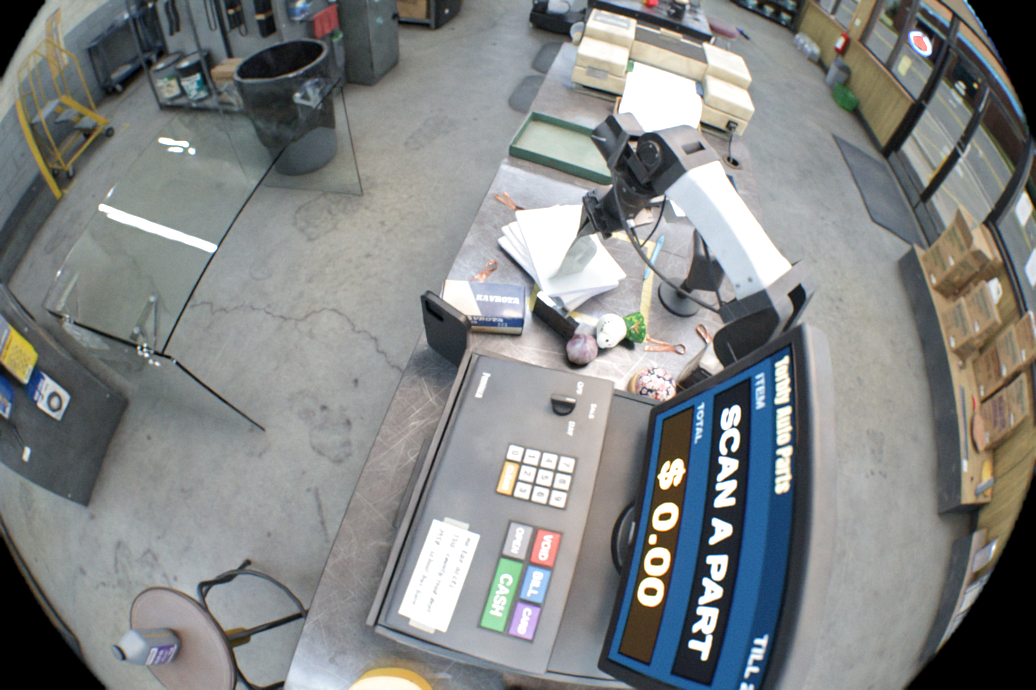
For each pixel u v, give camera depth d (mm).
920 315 2204
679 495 388
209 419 1517
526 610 378
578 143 1081
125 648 370
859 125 4043
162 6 2099
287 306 1855
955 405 1622
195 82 2491
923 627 978
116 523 1163
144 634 453
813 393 276
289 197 2235
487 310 712
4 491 875
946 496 1420
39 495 1045
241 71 1859
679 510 376
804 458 255
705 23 1984
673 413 471
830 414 269
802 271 403
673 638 282
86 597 870
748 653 201
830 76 4548
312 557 1299
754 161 2939
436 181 2391
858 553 1381
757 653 193
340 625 467
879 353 2047
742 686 183
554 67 1336
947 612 860
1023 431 1009
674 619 297
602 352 750
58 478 974
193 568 1169
